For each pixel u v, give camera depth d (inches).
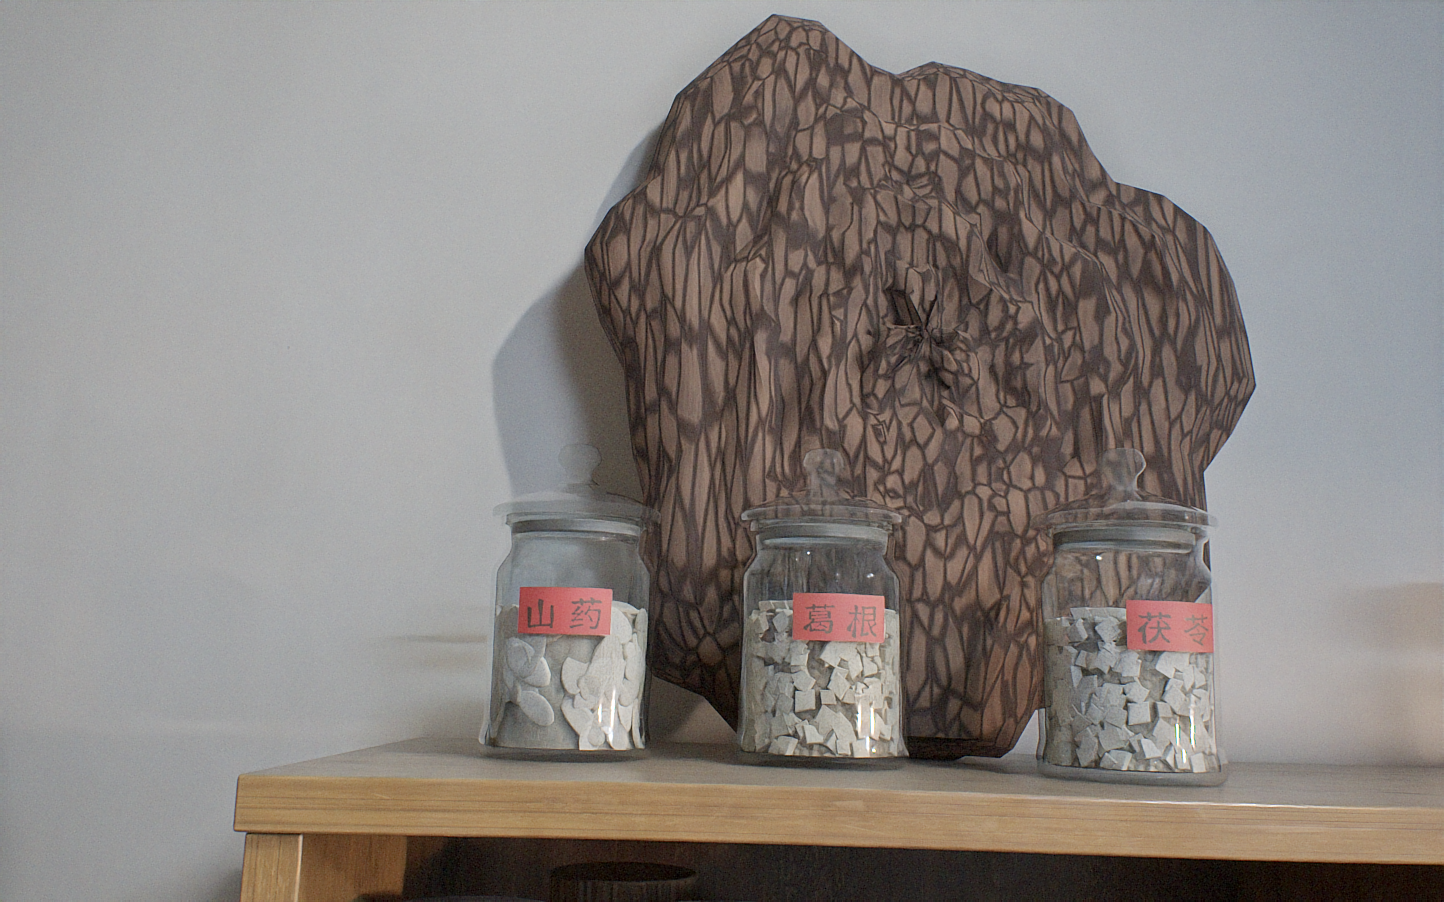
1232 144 44.77
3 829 41.02
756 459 36.13
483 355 43.52
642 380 38.32
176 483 42.79
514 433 43.09
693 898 33.84
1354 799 27.16
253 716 41.59
